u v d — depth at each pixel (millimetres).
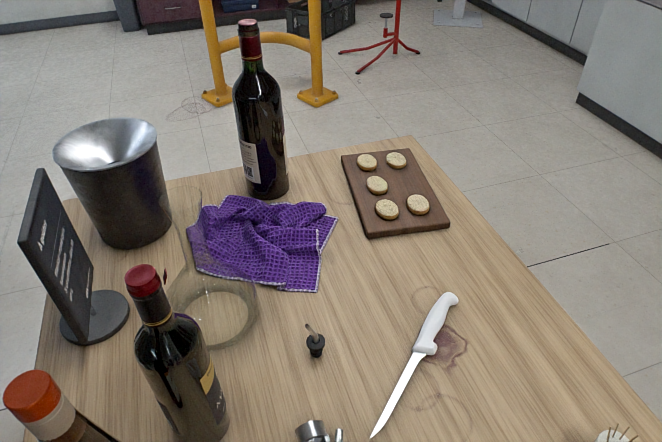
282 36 3337
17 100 3493
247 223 914
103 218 838
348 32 4488
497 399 665
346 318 775
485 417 645
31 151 2948
